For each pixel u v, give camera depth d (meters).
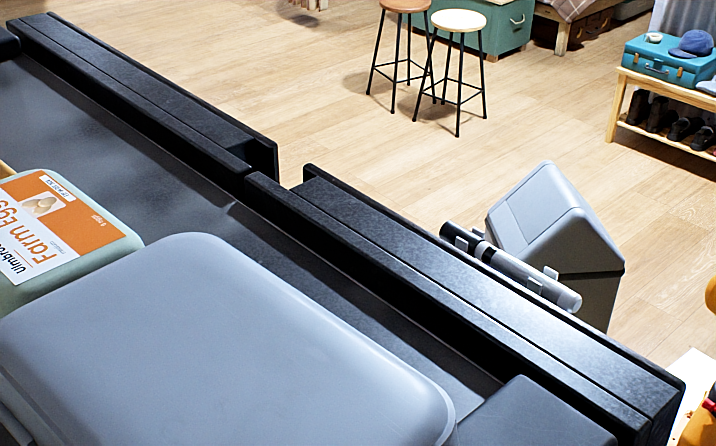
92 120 0.777
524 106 4.812
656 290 3.315
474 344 0.510
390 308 0.545
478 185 4.006
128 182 0.679
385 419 0.335
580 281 2.417
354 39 5.710
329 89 4.963
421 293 0.533
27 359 0.361
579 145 4.397
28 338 0.373
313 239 0.611
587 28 5.707
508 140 4.430
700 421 1.492
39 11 6.031
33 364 0.358
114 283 0.408
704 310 3.214
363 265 0.572
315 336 0.377
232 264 0.424
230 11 6.154
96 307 0.392
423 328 0.543
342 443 0.323
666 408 0.451
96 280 0.410
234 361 0.362
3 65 0.885
